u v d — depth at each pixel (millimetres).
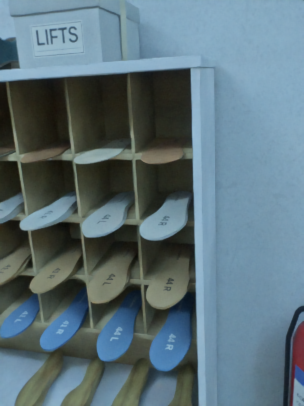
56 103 1073
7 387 1200
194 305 1061
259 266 1087
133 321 1001
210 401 970
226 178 1042
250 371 1189
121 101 1025
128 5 854
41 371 1181
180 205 899
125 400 1053
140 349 1234
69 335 946
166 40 982
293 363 1015
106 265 972
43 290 865
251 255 1084
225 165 1033
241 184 1036
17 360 1314
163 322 997
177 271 919
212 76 909
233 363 1196
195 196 725
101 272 939
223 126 1006
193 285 885
